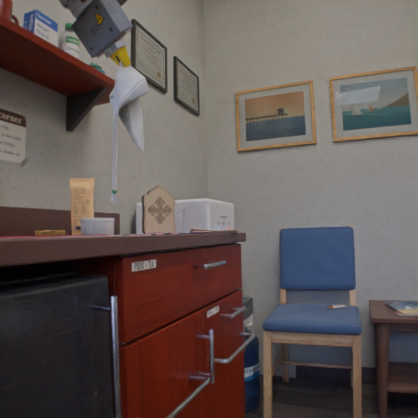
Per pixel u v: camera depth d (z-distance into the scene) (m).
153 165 1.787
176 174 2.012
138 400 0.657
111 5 0.613
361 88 2.072
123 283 0.639
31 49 0.905
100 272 0.656
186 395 0.838
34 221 1.080
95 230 0.923
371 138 2.049
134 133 0.683
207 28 2.477
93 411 0.555
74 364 0.526
